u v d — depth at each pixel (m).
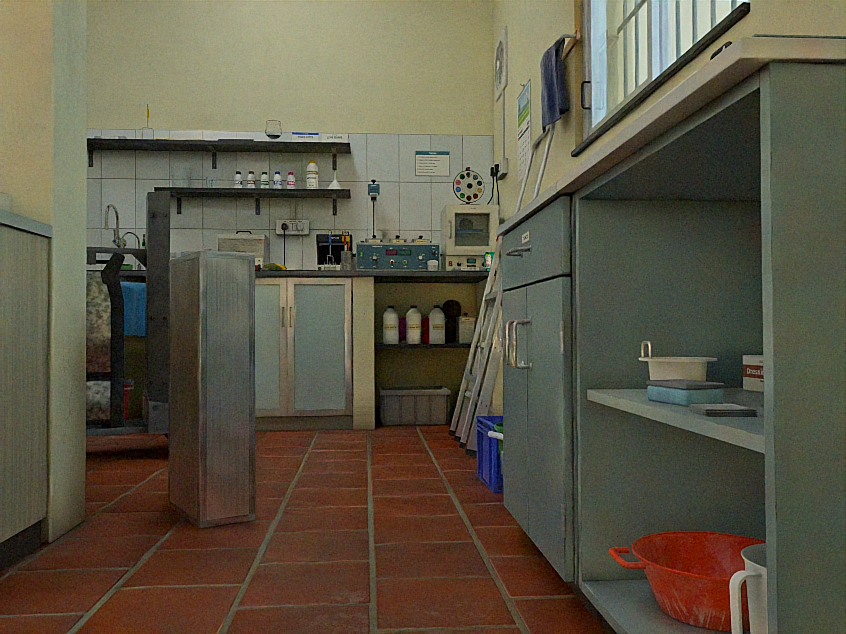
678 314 1.322
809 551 0.686
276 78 4.564
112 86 4.487
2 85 1.871
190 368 2.078
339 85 4.593
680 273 1.324
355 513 2.149
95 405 3.051
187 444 2.097
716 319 1.328
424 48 4.638
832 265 0.693
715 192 1.253
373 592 1.504
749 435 0.753
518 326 1.733
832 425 0.690
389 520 2.068
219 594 1.493
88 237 4.452
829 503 0.689
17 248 1.704
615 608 1.172
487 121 4.661
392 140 4.604
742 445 0.767
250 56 4.554
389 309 4.122
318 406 3.972
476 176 4.641
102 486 2.552
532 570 1.631
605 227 1.315
